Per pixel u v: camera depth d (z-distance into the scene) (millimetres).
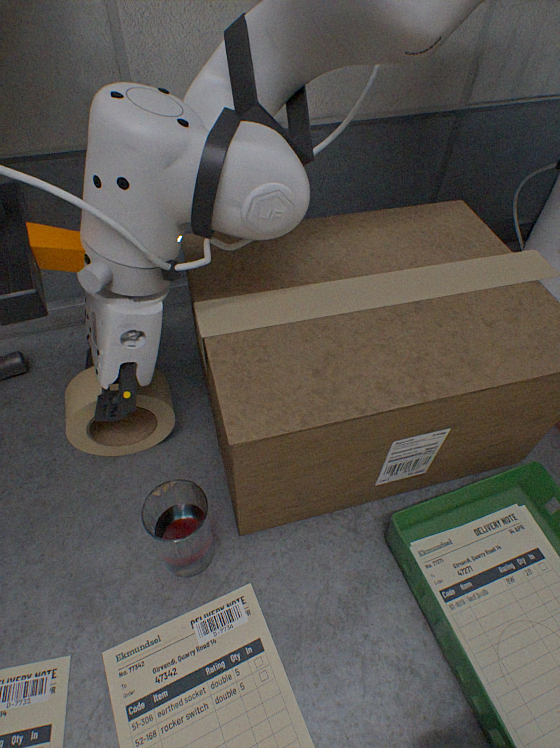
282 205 330
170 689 417
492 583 482
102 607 458
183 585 474
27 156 531
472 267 508
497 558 499
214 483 546
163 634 444
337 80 580
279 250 515
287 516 499
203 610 459
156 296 389
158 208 316
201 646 440
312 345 425
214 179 302
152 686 418
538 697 421
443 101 648
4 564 480
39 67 473
